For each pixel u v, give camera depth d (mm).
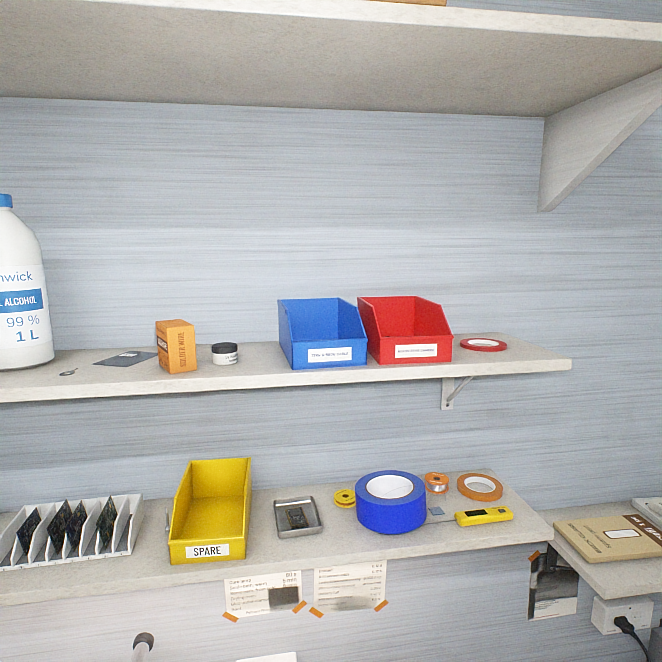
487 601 964
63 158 676
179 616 854
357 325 648
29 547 656
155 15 417
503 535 689
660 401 935
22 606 801
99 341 735
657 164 831
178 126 692
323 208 751
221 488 791
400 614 934
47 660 829
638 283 873
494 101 685
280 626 894
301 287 770
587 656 1041
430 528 707
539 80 596
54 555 645
